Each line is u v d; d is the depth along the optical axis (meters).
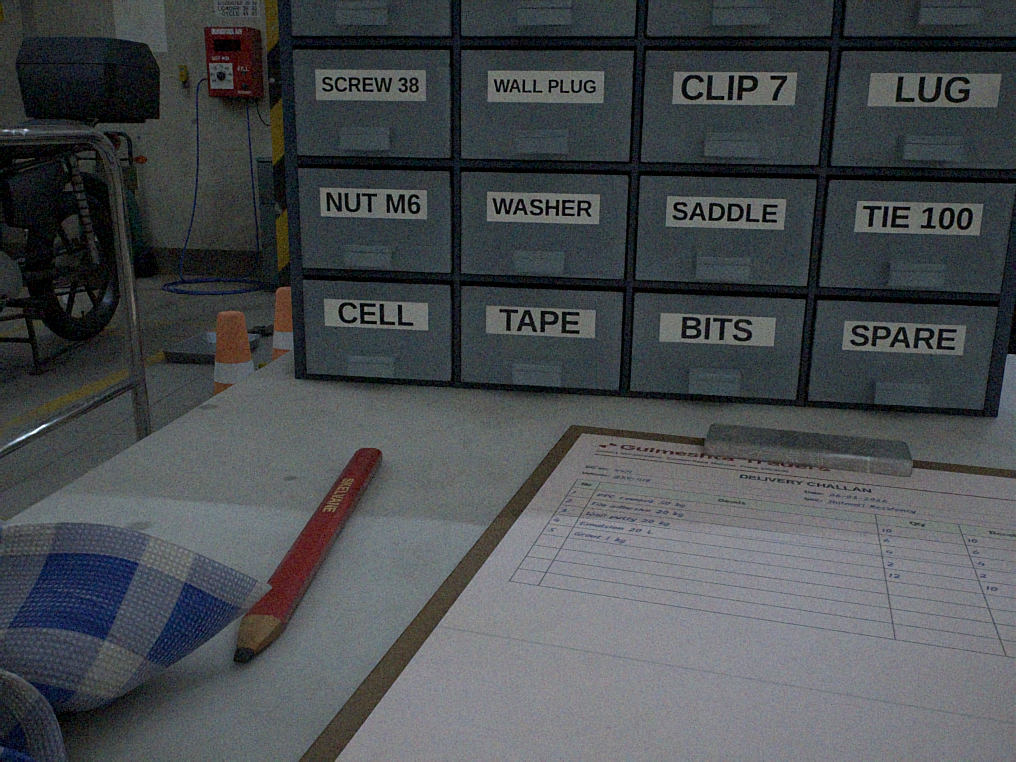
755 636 0.287
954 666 0.272
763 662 0.273
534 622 0.293
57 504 0.388
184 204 5.533
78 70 3.694
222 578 0.264
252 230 5.510
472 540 0.360
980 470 0.433
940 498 0.396
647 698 0.255
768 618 0.297
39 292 3.603
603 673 0.266
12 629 0.231
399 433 0.483
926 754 0.234
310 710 0.255
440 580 0.329
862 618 0.298
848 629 0.291
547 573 0.325
